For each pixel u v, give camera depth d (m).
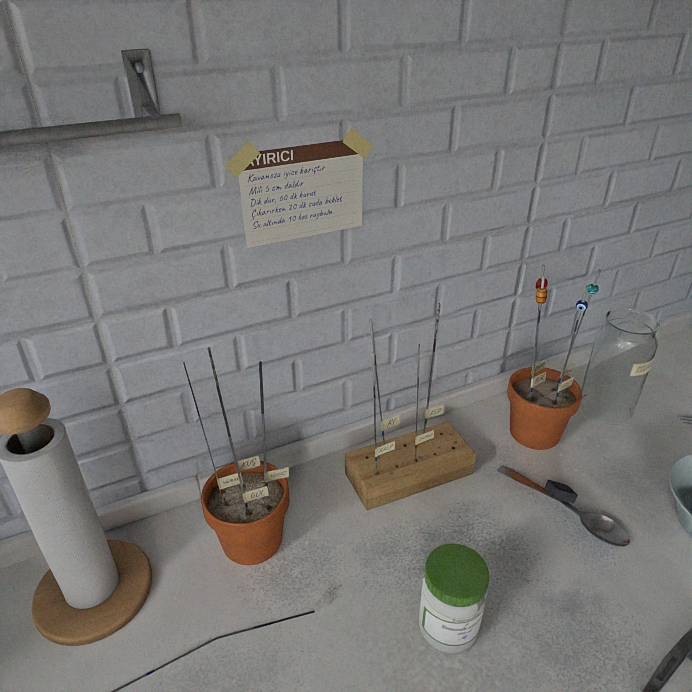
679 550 0.718
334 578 0.689
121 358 0.652
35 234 0.548
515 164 0.766
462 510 0.773
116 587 0.667
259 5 0.536
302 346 0.760
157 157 0.563
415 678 0.592
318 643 0.624
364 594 0.672
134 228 0.587
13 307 0.573
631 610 0.652
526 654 0.612
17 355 0.598
